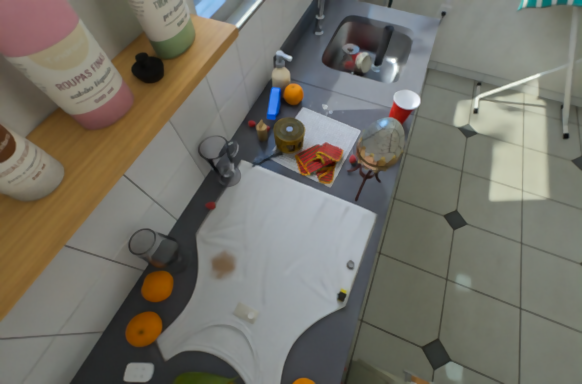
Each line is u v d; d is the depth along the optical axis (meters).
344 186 0.773
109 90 0.313
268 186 0.767
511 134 1.974
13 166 0.250
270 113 0.846
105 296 0.562
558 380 1.276
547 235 1.613
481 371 1.292
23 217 0.281
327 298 0.628
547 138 1.958
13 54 0.237
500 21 1.846
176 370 0.565
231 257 0.672
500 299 1.444
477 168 1.835
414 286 1.475
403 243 1.588
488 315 1.407
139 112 0.350
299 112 0.902
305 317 0.608
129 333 0.541
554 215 1.673
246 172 0.791
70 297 0.478
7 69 0.297
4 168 0.244
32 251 0.264
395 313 1.411
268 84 0.970
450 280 1.491
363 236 0.701
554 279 1.493
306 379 0.527
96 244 0.491
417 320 1.396
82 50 0.271
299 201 0.745
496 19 1.845
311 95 0.944
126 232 0.554
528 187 1.767
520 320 1.398
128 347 0.585
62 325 0.483
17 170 0.254
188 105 0.597
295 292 0.634
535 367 1.300
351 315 0.615
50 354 0.481
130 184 0.517
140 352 0.580
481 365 1.304
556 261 1.540
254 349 0.579
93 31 0.366
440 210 1.688
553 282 1.486
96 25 0.367
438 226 1.638
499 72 2.123
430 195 1.738
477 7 1.831
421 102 2.124
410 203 1.711
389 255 1.555
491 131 1.987
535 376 1.284
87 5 0.349
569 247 1.578
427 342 1.349
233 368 0.567
